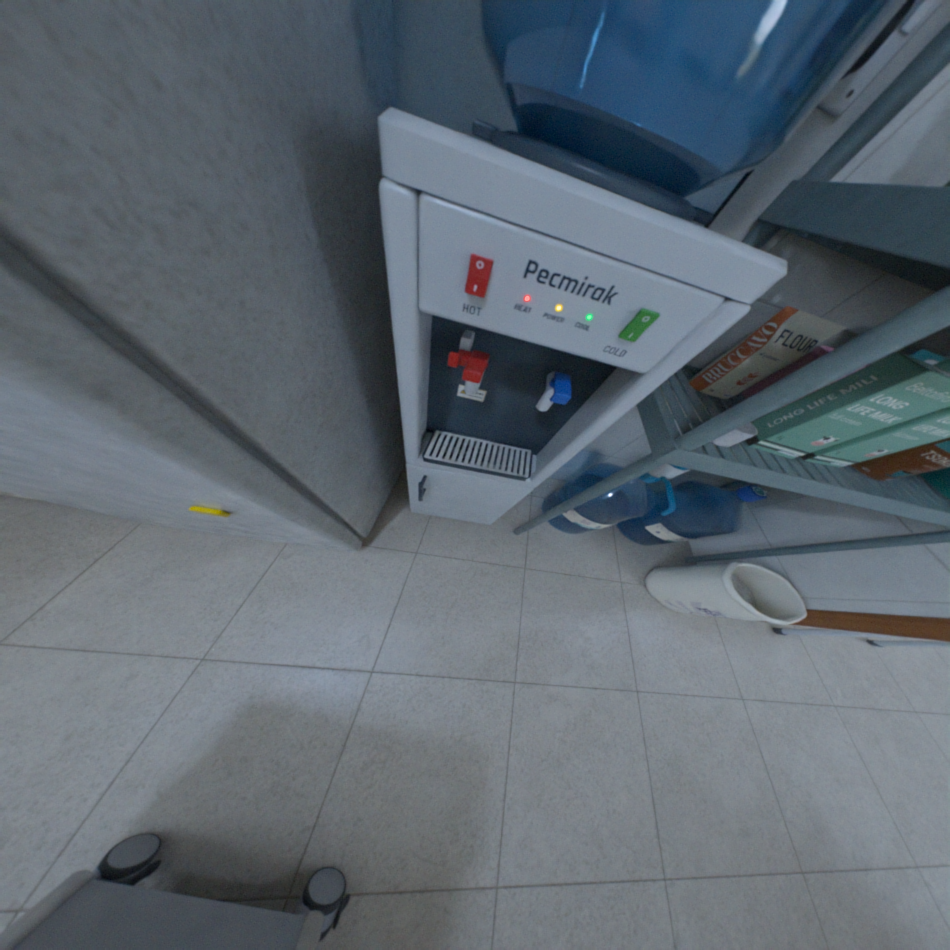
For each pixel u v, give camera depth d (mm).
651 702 769
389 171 163
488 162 153
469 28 266
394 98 290
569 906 522
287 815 508
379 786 556
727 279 192
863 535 708
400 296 231
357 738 590
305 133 206
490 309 233
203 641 626
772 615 767
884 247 220
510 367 394
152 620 627
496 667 731
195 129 146
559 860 553
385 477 798
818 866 642
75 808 462
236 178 172
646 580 993
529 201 166
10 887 410
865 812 730
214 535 763
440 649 726
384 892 483
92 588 636
